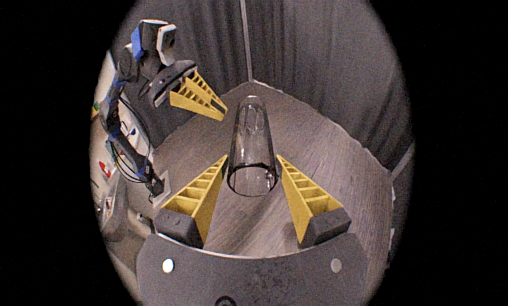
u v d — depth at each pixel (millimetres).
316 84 569
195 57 616
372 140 371
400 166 190
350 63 332
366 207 264
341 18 246
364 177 337
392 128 227
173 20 380
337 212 53
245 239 315
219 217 364
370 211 247
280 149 507
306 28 428
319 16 328
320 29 367
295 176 107
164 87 138
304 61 560
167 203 61
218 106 199
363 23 169
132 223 619
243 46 830
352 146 450
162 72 141
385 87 202
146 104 488
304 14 381
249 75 998
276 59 713
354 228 245
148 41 100
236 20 666
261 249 292
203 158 534
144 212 887
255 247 297
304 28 435
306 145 500
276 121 626
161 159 579
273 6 471
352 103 415
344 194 330
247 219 353
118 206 350
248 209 373
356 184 334
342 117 515
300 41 502
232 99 855
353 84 370
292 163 456
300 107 690
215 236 325
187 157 554
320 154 459
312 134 537
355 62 307
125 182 530
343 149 451
